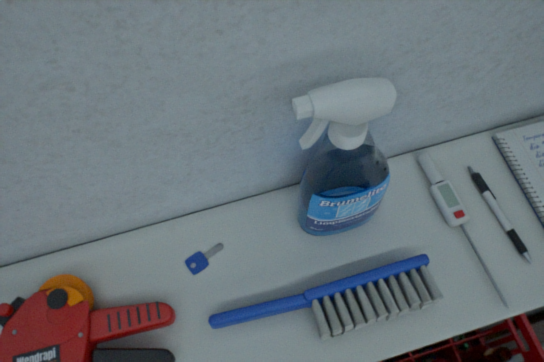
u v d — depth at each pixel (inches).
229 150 20.73
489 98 23.84
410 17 16.61
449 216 24.07
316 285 23.15
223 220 24.71
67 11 12.32
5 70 13.37
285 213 24.85
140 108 16.53
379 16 16.09
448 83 21.35
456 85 21.72
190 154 20.07
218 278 23.35
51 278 22.20
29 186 18.59
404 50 18.19
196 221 24.70
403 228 24.42
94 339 21.03
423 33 17.63
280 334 22.14
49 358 20.34
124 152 18.52
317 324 21.50
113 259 23.83
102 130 16.95
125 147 18.25
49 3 11.97
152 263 23.71
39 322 20.98
